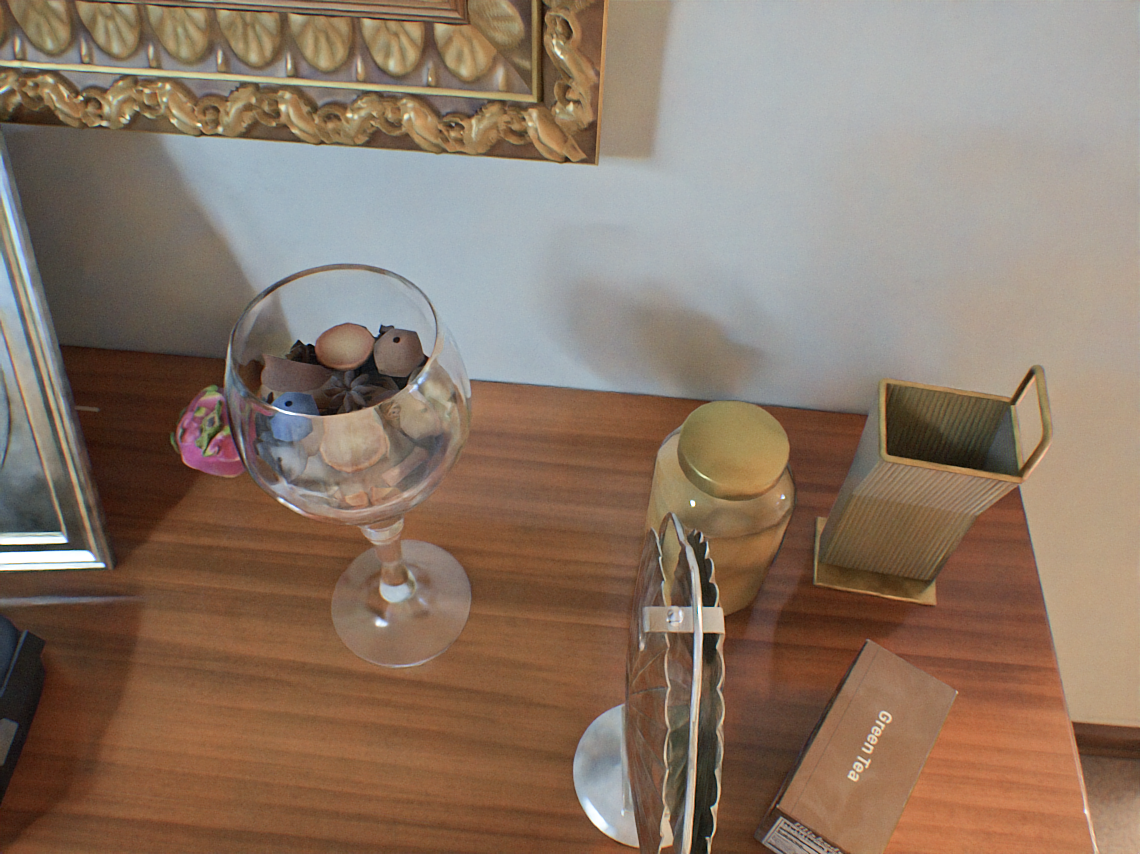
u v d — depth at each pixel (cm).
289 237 76.5
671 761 61.6
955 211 68.2
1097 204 66.5
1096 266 70.9
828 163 66.1
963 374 81.8
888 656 64.1
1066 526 98.6
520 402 86.4
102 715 68.4
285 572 75.6
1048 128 62.1
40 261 81.4
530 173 69.2
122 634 72.1
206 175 72.2
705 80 61.9
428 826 64.4
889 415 66.6
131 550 76.5
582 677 70.9
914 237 70.5
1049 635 73.7
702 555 53.8
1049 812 65.6
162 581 74.9
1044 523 98.5
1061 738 68.8
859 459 67.7
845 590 75.4
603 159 67.6
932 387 64.7
